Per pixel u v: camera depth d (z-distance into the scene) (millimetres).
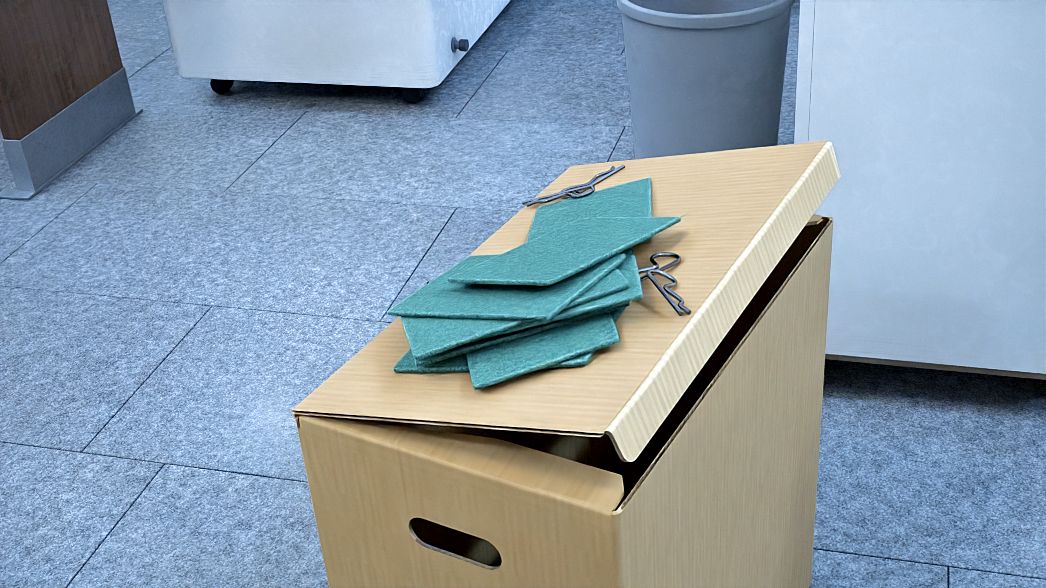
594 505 952
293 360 2061
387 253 2343
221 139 2837
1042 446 1754
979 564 1571
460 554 1391
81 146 2795
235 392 1995
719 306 1050
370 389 1069
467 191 2536
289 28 2845
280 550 1678
